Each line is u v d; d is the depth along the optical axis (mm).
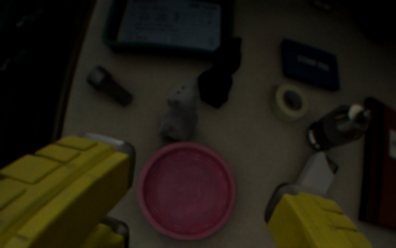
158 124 294
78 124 277
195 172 302
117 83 262
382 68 338
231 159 316
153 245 314
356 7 313
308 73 302
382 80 341
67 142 53
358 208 359
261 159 322
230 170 287
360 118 246
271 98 311
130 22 257
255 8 288
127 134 290
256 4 287
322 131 288
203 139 306
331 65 306
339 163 343
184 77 290
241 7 285
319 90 323
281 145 324
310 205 62
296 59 296
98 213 53
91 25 255
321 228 56
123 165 56
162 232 284
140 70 279
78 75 266
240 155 317
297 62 297
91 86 272
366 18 299
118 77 276
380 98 344
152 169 284
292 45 292
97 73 244
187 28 272
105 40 238
